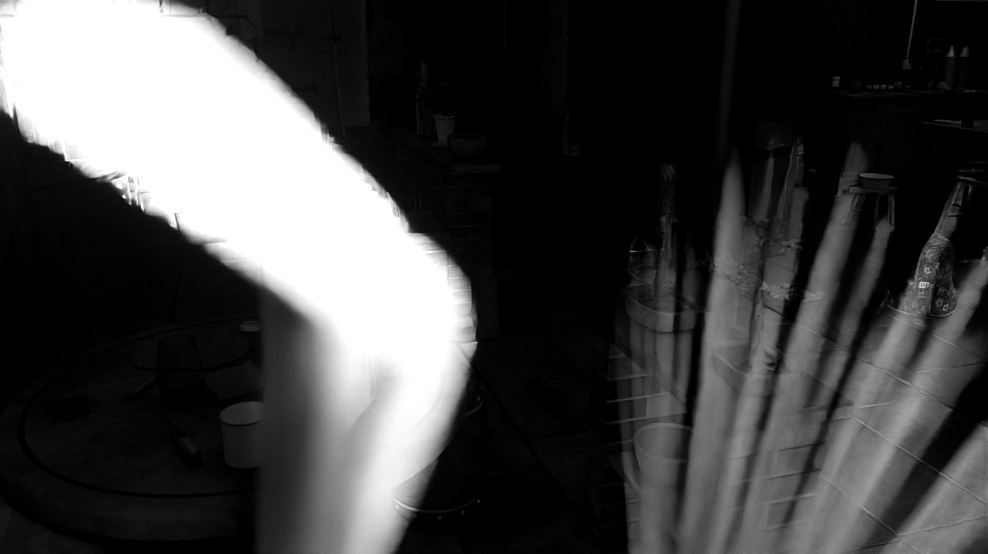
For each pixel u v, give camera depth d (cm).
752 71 216.9
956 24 745.5
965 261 513.3
